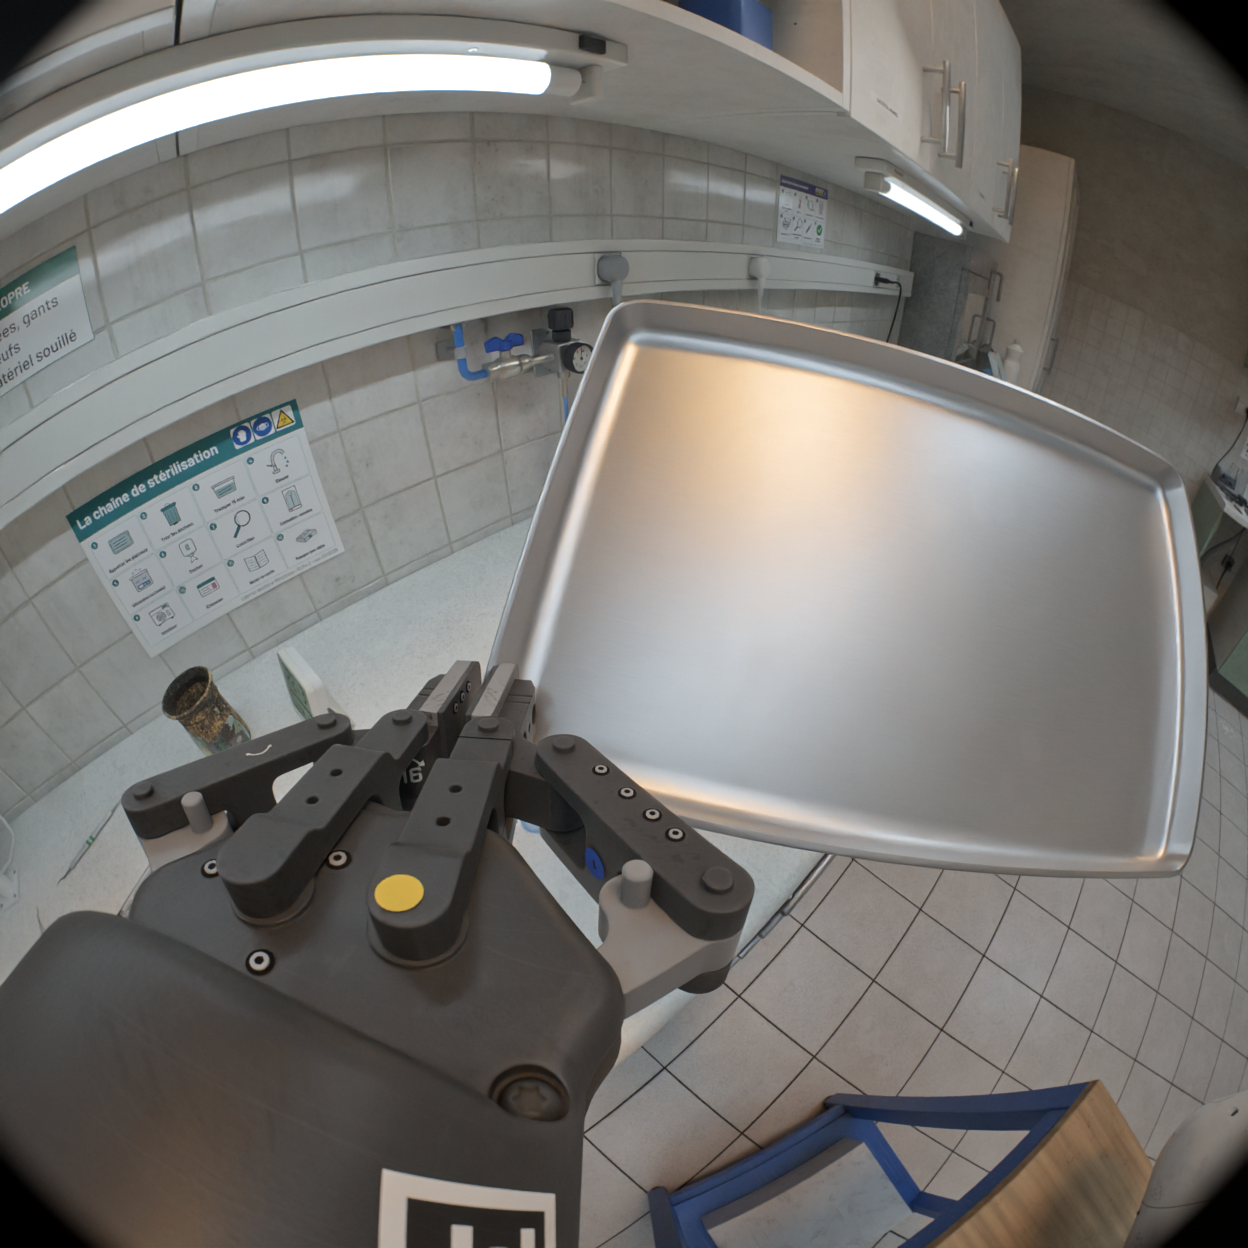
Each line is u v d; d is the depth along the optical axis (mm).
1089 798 130
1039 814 132
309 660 562
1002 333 1577
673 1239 361
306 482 515
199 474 414
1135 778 127
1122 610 144
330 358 461
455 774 88
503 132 419
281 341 378
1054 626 147
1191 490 1604
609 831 85
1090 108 893
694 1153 692
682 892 71
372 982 50
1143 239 1171
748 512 170
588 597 168
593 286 589
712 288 726
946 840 136
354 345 434
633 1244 515
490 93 324
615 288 590
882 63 306
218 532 460
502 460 705
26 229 131
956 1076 728
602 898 77
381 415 544
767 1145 691
